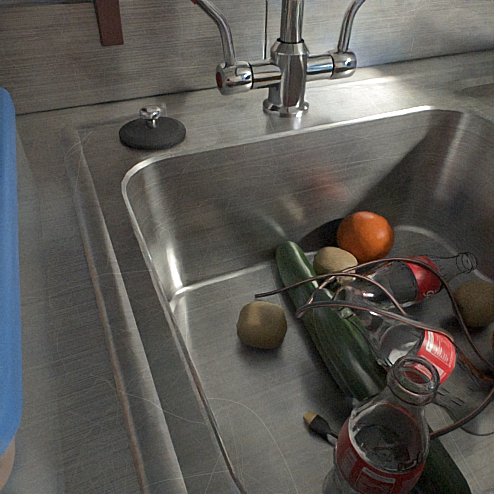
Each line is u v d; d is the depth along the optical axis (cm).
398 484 24.5
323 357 40.8
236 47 50.5
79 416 20.8
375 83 54.0
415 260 45.3
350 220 49.7
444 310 47.5
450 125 50.1
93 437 20.0
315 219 51.7
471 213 51.6
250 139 42.3
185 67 49.6
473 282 44.9
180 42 47.7
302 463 34.9
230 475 18.7
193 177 41.9
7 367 13.4
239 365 41.7
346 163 48.8
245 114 46.4
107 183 35.7
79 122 43.8
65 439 19.9
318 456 35.4
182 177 41.4
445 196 54.3
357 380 34.9
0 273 16.4
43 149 40.3
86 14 42.5
